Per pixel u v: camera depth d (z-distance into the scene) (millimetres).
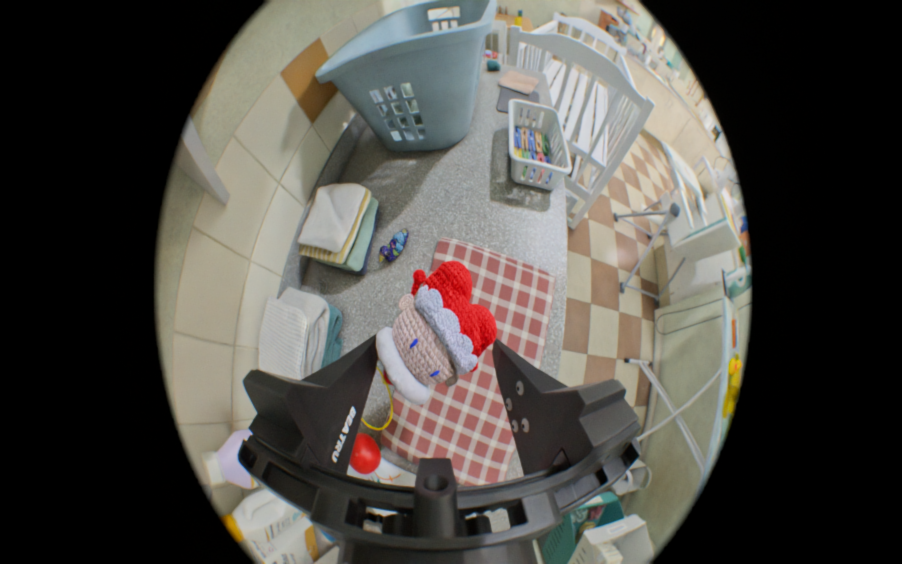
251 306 243
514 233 341
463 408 280
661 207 1200
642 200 1246
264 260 268
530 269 320
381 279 351
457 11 805
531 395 77
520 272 316
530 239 335
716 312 347
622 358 1004
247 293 231
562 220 337
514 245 336
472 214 359
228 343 182
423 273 124
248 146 164
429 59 197
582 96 868
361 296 348
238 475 95
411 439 270
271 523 113
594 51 323
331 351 307
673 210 559
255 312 254
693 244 460
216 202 129
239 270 207
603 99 862
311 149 325
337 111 359
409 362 98
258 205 227
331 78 193
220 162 115
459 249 337
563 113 822
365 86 238
